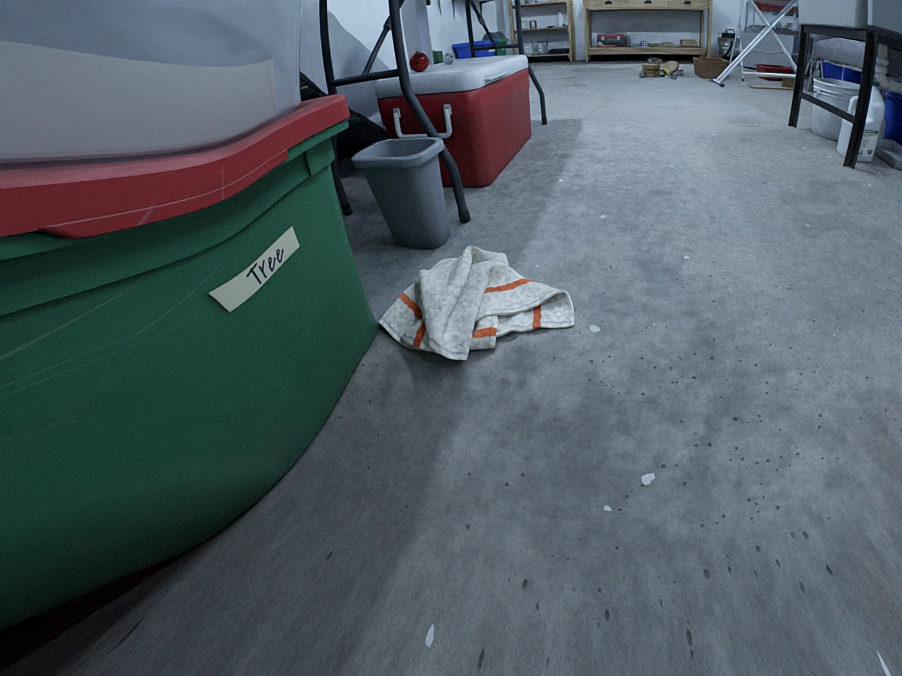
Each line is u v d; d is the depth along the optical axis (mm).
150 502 190
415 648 178
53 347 154
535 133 1471
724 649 172
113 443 173
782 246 681
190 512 205
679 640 174
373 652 180
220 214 190
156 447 183
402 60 634
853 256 627
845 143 1128
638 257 672
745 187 943
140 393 173
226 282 198
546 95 2295
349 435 293
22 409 154
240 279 209
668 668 168
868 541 207
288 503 234
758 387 395
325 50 622
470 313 483
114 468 176
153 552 204
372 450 285
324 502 232
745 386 399
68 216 138
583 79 2948
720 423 355
